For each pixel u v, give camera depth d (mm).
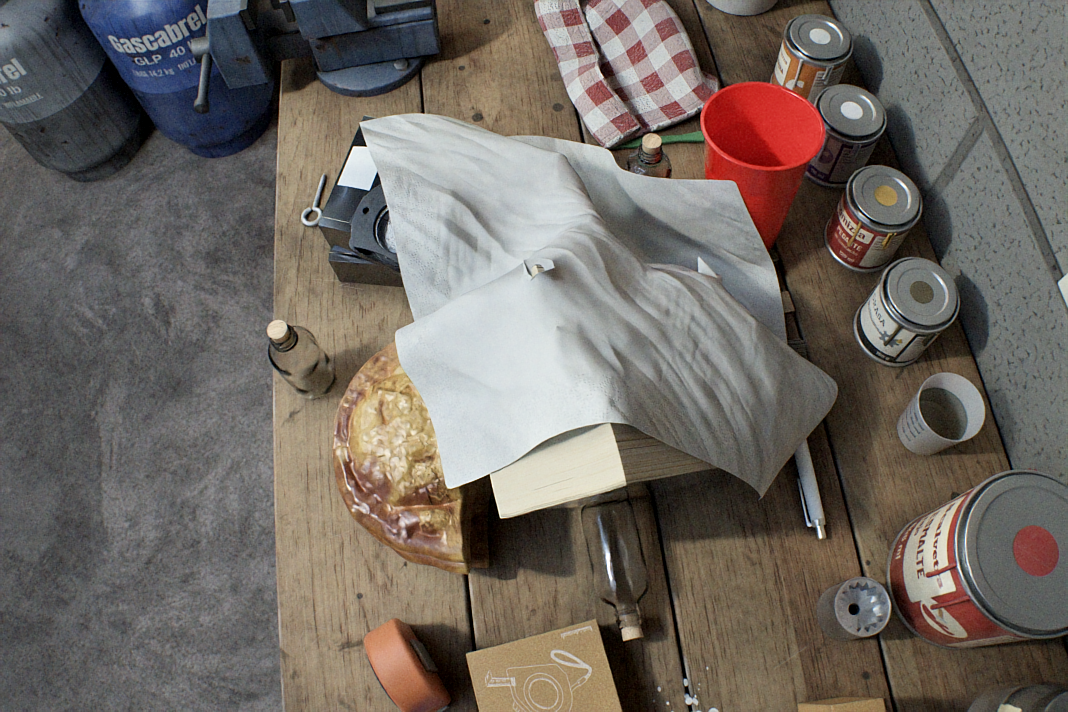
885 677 545
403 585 592
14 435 1574
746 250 662
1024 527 462
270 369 1613
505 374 489
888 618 521
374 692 559
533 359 466
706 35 812
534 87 787
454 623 579
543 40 814
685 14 822
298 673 566
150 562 1453
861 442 621
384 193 585
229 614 1407
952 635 508
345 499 541
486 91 788
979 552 459
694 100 745
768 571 583
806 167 585
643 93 763
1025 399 583
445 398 529
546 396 455
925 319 581
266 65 754
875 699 466
